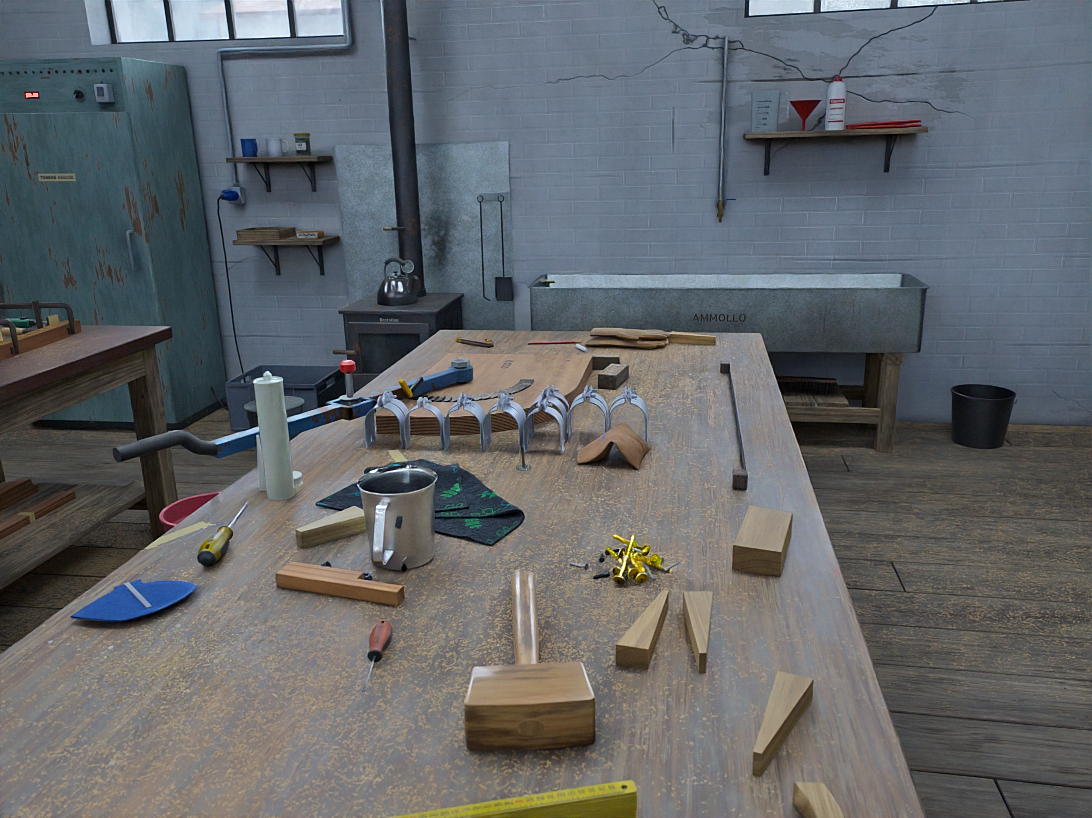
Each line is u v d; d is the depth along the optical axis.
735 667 1.078
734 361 2.557
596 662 1.094
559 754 0.933
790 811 0.850
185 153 4.714
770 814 0.846
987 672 2.470
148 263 4.430
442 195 4.675
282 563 1.377
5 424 2.570
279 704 1.030
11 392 2.521
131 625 1.211
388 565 1.343
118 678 1.091
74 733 0.992
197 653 1.139
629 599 1.242
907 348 4.017
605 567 1.337
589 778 0.897
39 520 3.134
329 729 0.983
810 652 1.107
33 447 4.546
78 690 1.070
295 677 1.081
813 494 1.592
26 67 4.277
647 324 4.180
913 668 2.488
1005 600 2.840
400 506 1.308
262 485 1.668
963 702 2.339
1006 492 3.682
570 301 4.210
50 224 4.457
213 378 5.027
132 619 1.227
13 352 2.824
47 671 1.111
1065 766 2.106
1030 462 4.009
